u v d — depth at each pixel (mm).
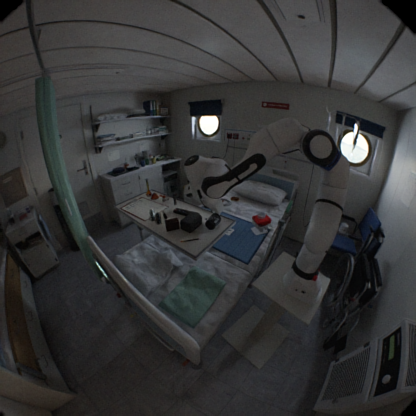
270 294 679
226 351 1061
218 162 622
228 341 1127
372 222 1168
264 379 816
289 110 1550
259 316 1309
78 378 670
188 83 1879
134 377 821
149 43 661
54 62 463
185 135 2665
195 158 615
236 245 1224
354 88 812
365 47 228
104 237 2288
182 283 925
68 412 340
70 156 1739
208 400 708
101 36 428
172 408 638
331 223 453
